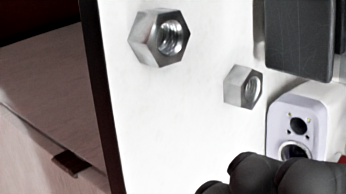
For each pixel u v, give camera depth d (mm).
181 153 274
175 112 258
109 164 247
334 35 249
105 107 224
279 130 342
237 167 89
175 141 266
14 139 563
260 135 350
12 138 570
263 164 86
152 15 206
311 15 252
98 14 198
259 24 304
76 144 478
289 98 329
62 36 973
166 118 254
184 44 224
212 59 272
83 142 481
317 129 311
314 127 314
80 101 595
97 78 220
